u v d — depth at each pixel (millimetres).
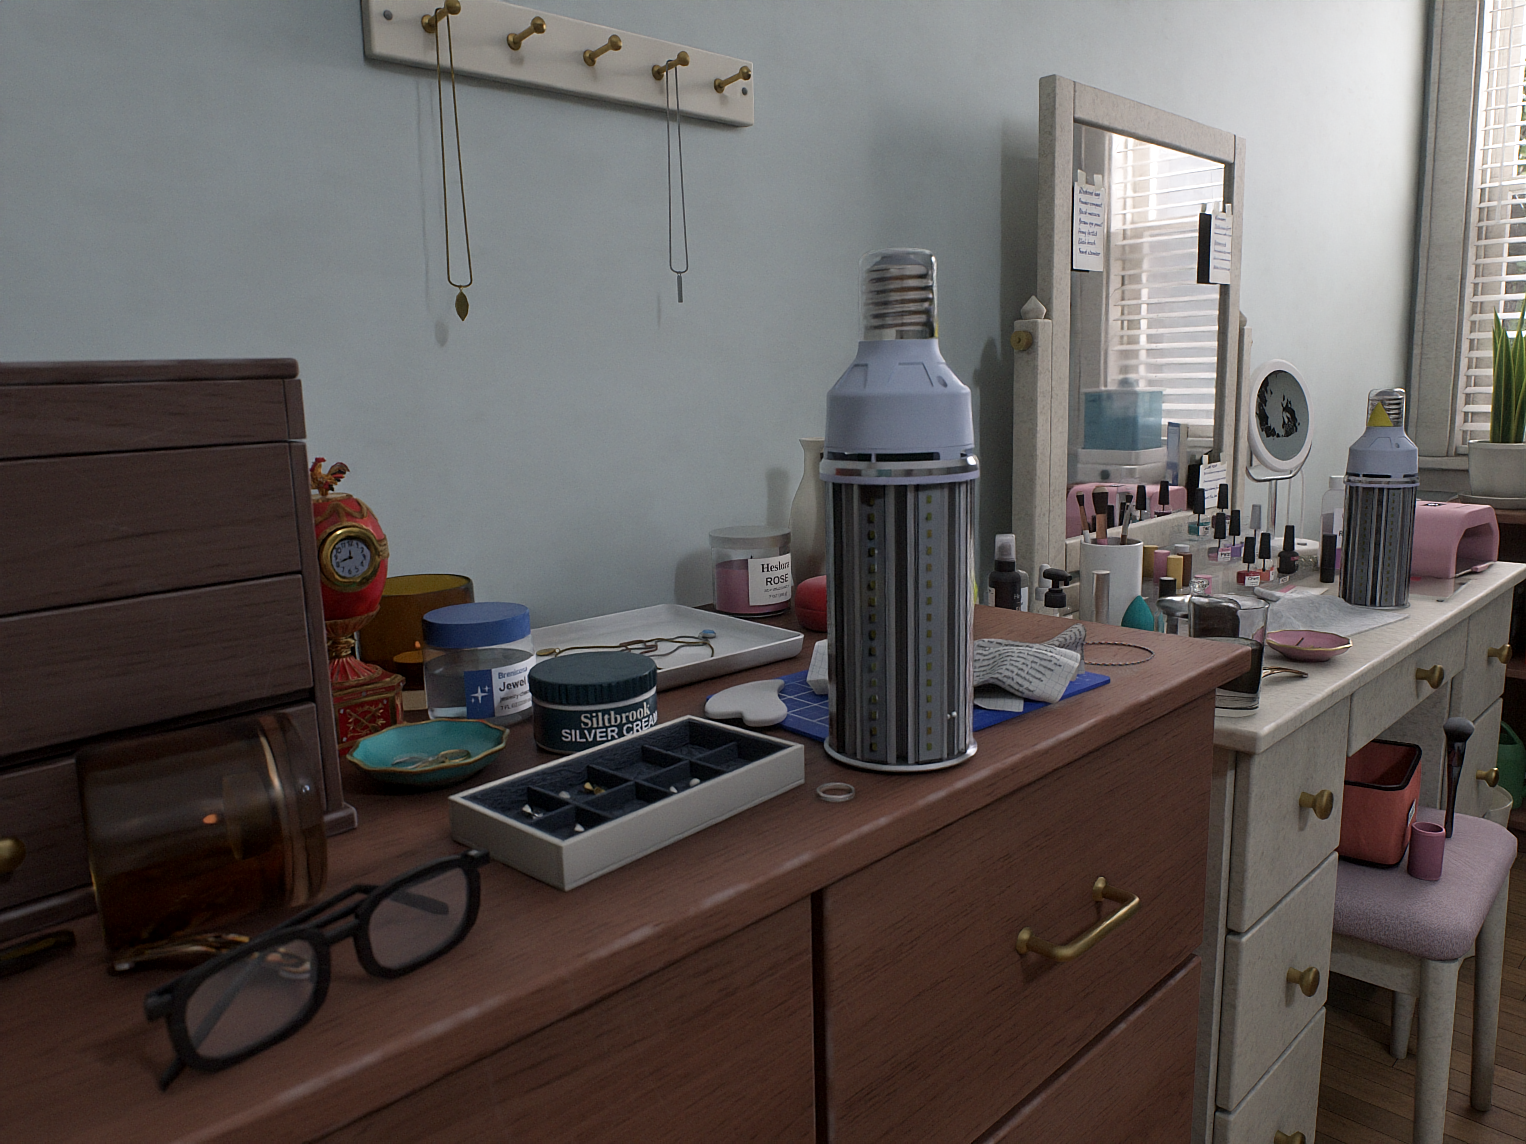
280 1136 348
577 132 950
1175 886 857
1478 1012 1541
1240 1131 1090
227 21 744
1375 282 2446
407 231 852
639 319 1020
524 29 886
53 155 682
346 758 609
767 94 1101
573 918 461
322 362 817
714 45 1046
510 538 948
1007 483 1481
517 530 952
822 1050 574
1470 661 1558
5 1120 337
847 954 571
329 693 547
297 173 789
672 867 507
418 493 883
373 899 404
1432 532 1623
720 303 1087
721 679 821
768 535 1010
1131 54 1592
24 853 440
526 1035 431
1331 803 1083
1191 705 840
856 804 576
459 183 879
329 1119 359
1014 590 1203
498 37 871
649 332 1029
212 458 495
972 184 1355
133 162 714
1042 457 1355
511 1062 427
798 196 1147
